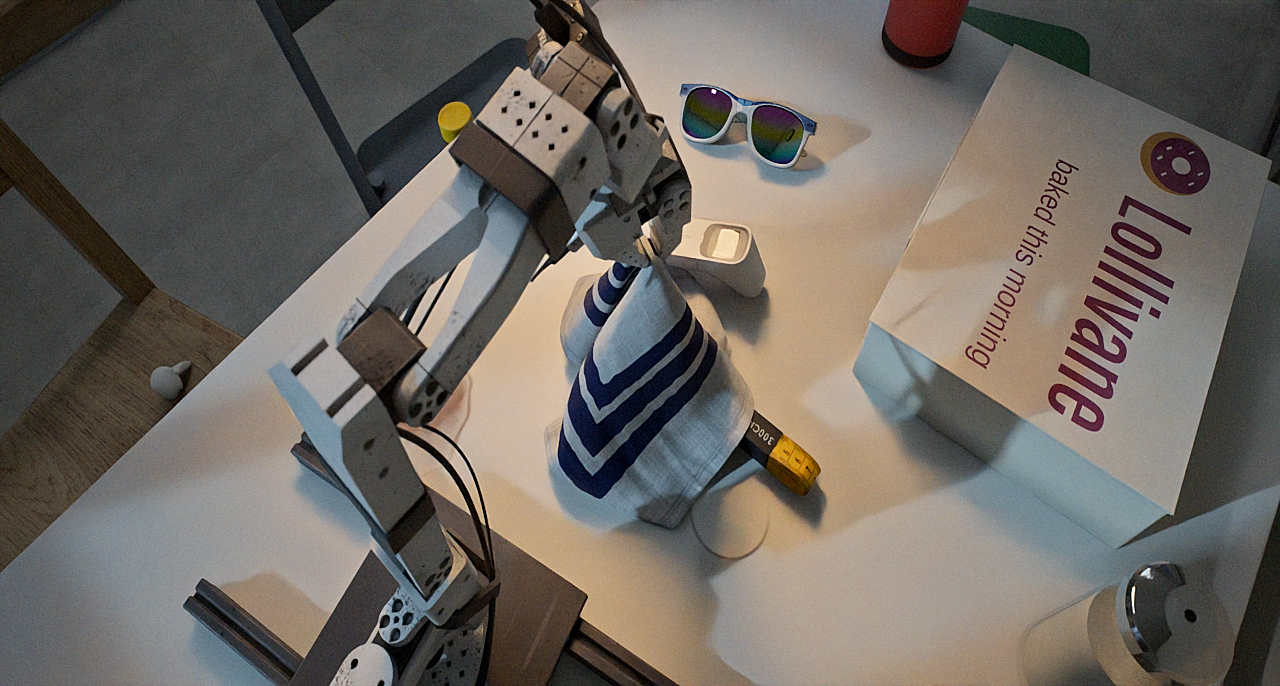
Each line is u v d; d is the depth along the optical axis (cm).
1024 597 50.5
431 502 32.9
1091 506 50.4
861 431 56.7
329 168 174.0
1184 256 54.6
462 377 30.6
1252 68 175.9
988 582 51.1
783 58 76.3
